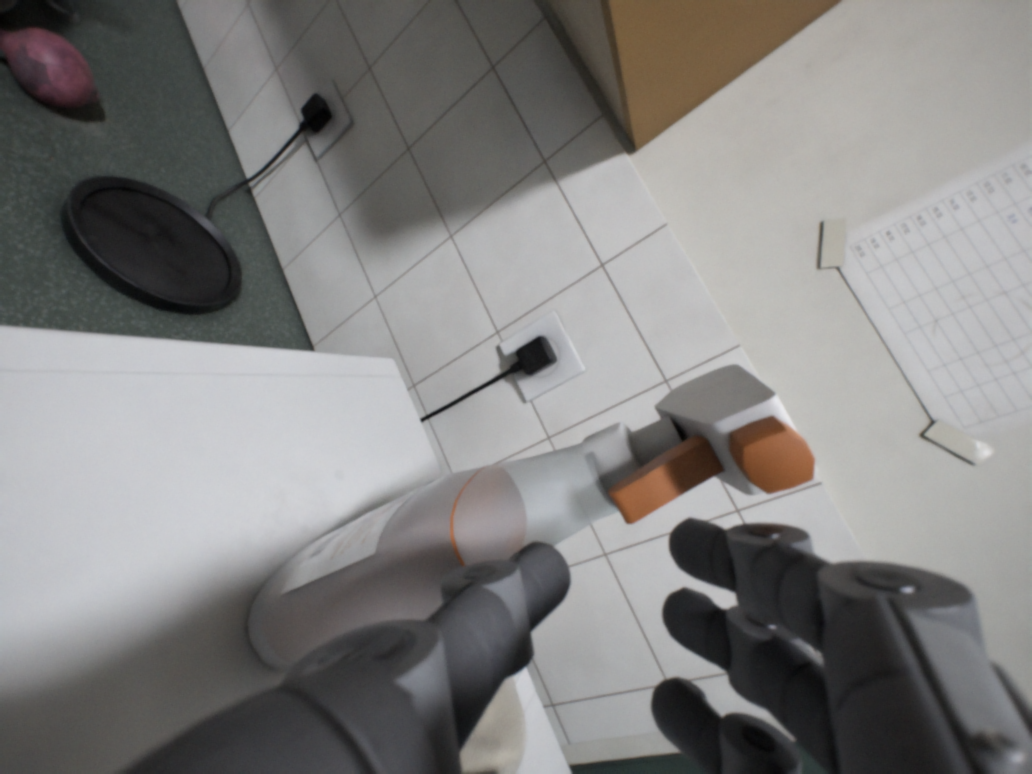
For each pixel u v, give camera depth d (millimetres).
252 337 581
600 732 486
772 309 409
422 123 567
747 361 411
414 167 575
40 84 456
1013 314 338
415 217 576
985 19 340
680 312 436
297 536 261
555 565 103
